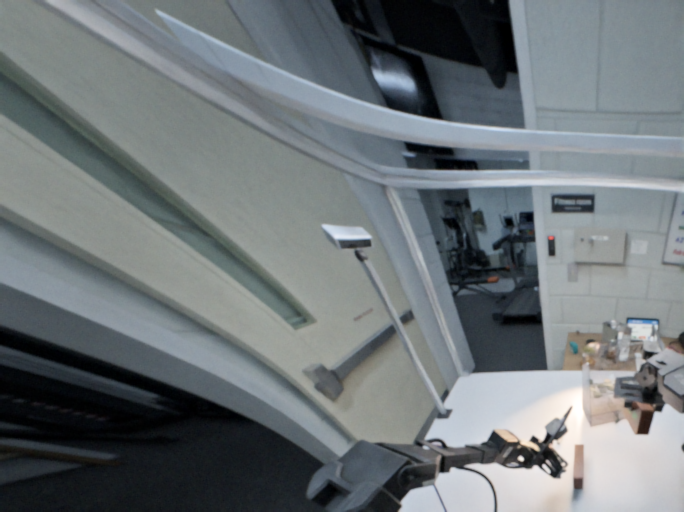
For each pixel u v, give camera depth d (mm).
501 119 2874
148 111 624
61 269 567
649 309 1539
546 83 783
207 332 670
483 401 1020
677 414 992
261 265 703
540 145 367
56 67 570
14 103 582
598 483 766
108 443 1875
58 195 536
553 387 1090
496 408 990
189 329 648
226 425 2083
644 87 787
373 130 364
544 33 738
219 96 340
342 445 1098
